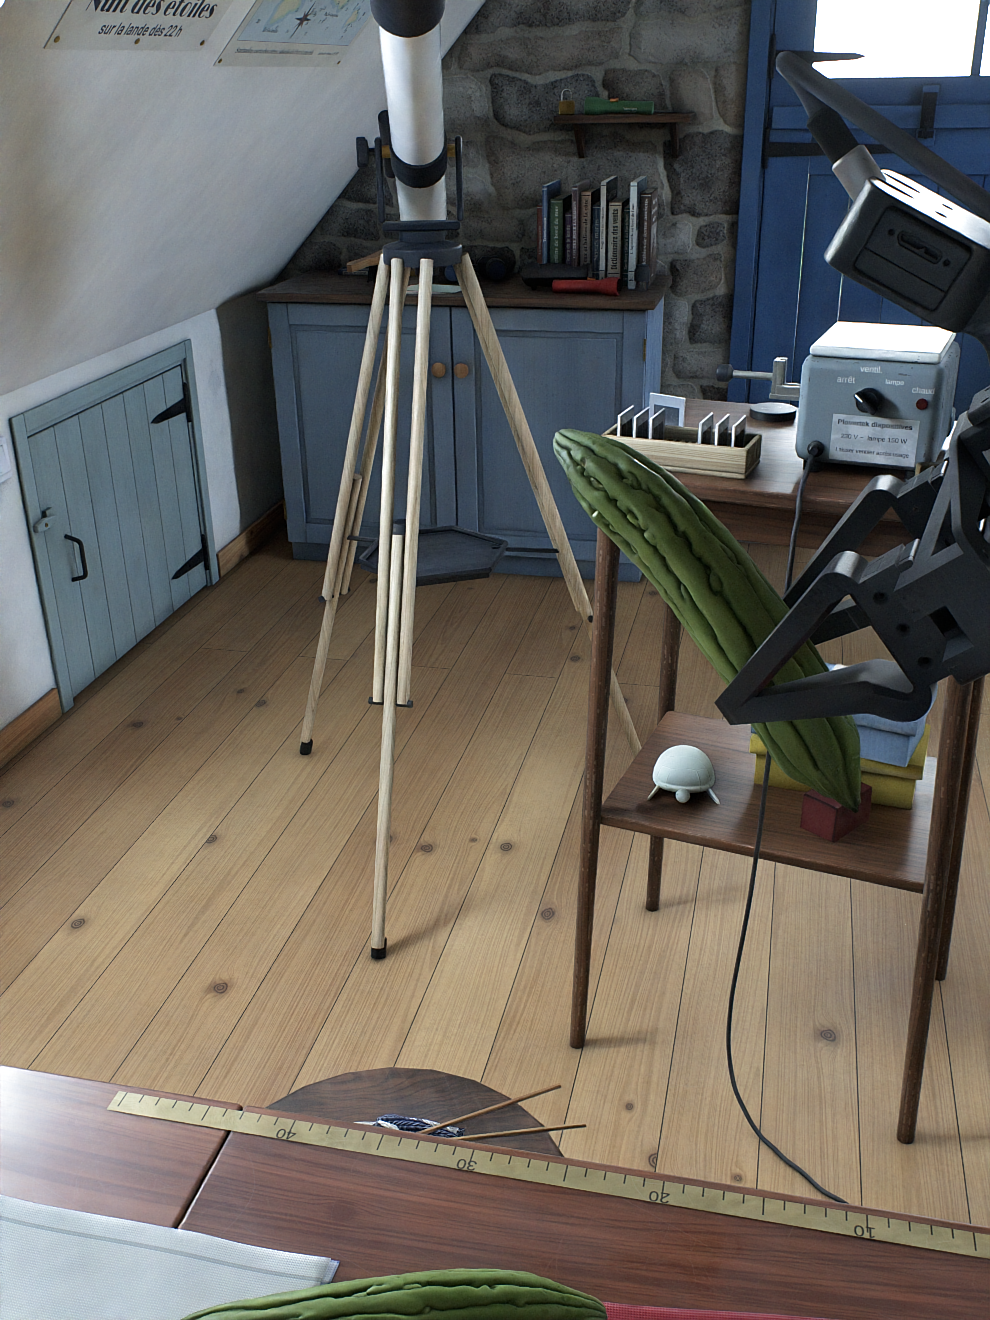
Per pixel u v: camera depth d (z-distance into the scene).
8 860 2.262
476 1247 0.608
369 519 3.487
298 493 3.499
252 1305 0.540
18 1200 0.635
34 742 2.659
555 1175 0.646
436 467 3.377
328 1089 1.105
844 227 0.376
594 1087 1.737
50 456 2.660
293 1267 0.597
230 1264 0.599
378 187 1.869
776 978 1.936
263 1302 0.541
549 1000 1.900
